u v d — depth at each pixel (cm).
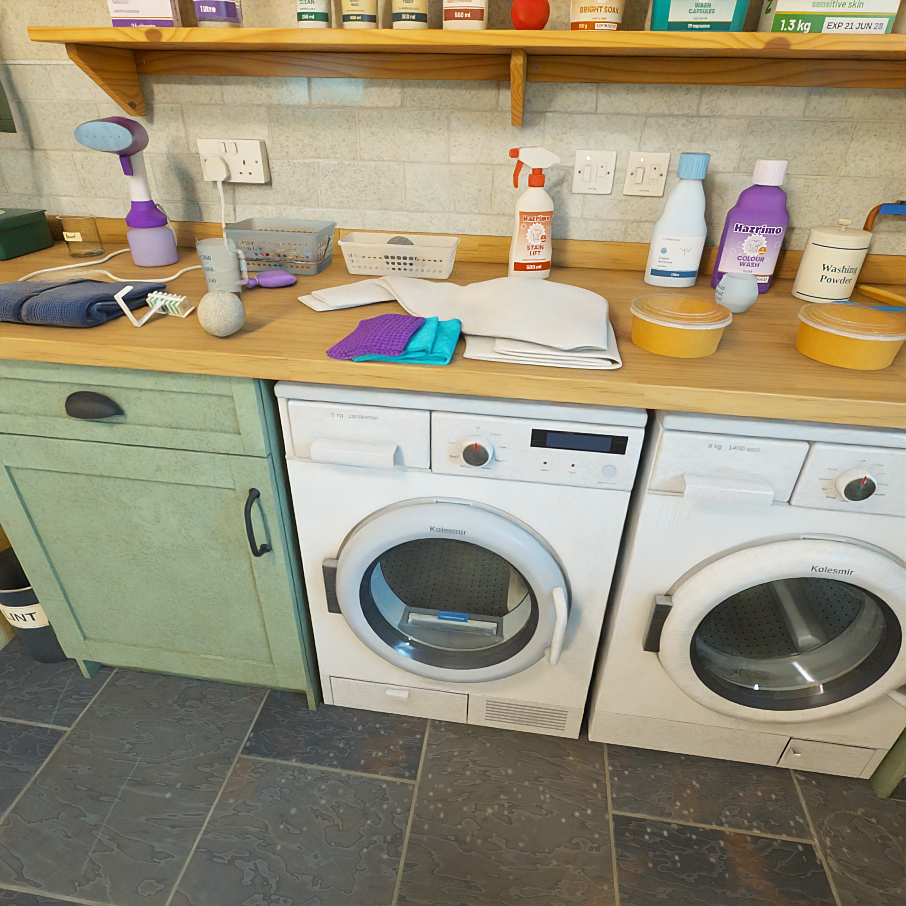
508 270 126.8
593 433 91.5
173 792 123.0
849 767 124.9
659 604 105.0
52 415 102.7
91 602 128.3
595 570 106.5
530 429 92.7
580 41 94.8
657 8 98.0
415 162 130.7
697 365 87.6
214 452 101.7
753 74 112.4
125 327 97.1
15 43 129.3
